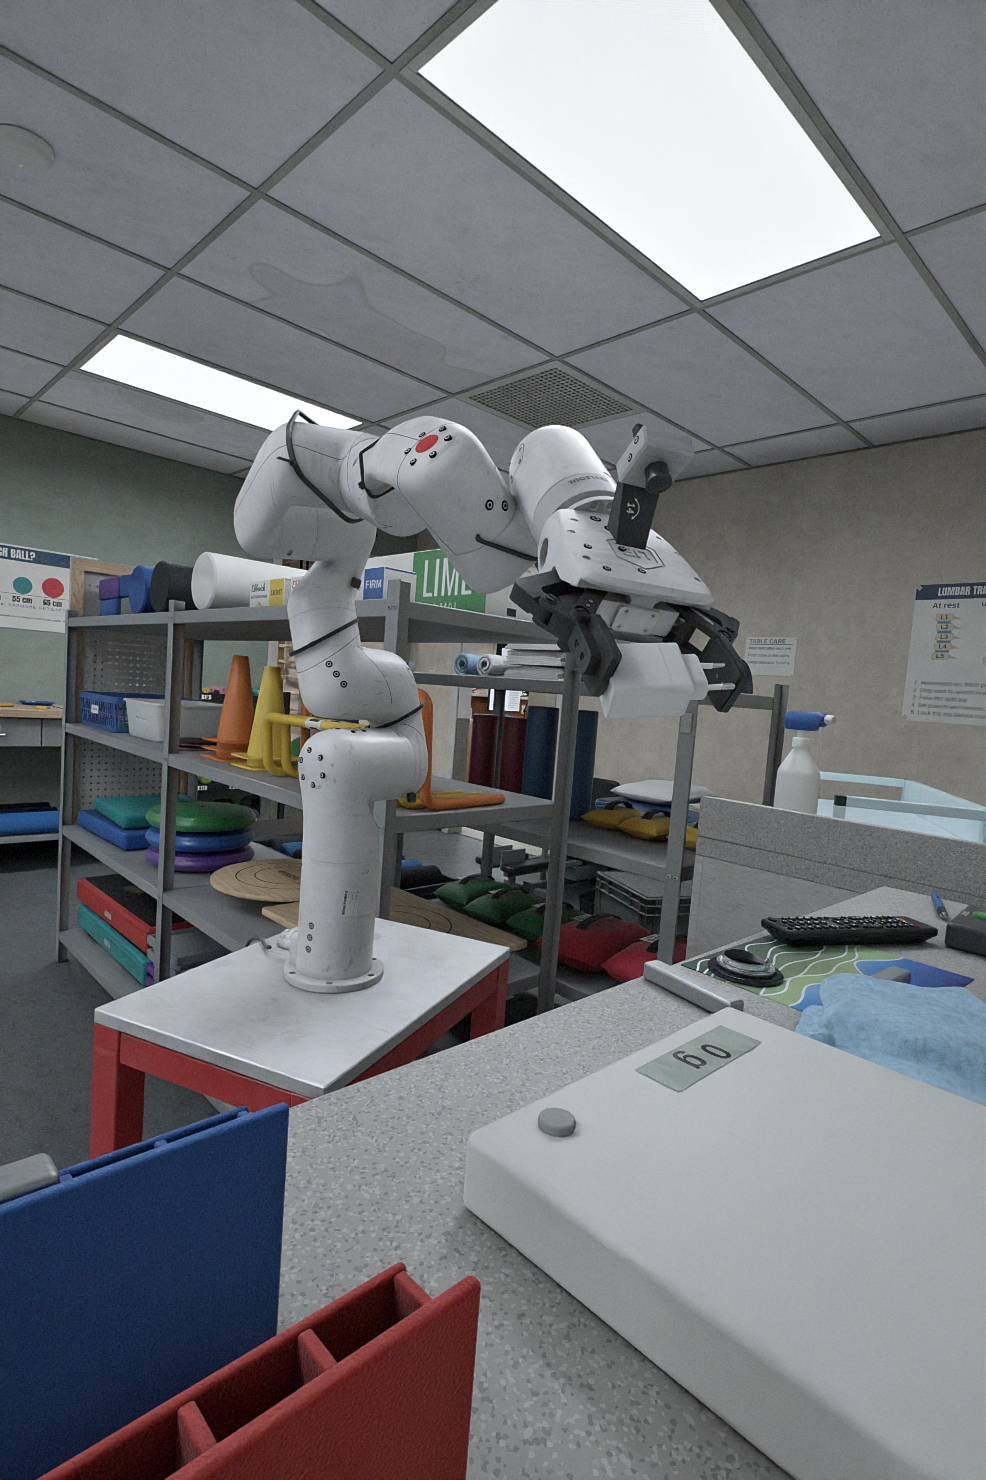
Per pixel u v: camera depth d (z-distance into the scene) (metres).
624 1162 0.348
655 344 2.679
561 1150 0.353
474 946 1.081
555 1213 0.320
